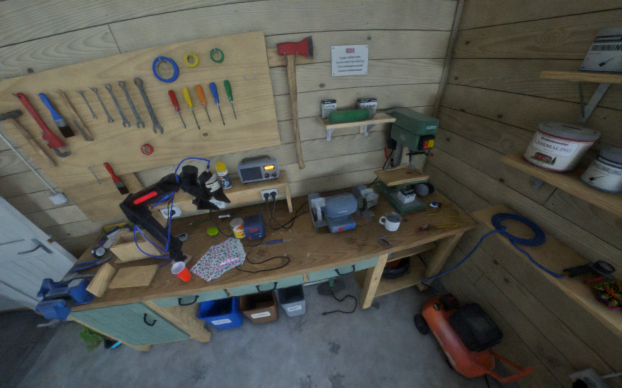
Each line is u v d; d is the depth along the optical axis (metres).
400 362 1.197
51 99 0.770
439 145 1.285
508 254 0.915
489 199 0.987
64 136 0.838
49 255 1.097
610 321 0.435
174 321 1.122
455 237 1.151
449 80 1.083
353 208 1.058
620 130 0.482
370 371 1.178
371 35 0.915
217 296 0.995
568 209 0.647
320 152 1.266
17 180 0.957
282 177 1.208
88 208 1.130
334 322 1.477
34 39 0.660
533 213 0.777
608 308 0.461
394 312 1.483
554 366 0.725
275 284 0.993
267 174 1.136
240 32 0.818
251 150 1.171
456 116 1.098
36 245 1.033
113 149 0.966
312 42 0.867
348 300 1.617
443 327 1.109
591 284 0.526
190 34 0.782
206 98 0.929
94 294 0.837
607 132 0.511
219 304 1.584
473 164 1.051
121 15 0.688
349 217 1.131
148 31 0.741
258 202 1.404
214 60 0.810
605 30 0.395
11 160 0.892
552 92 0.632
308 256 0.996
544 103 0.665
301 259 0.984
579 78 0.434
